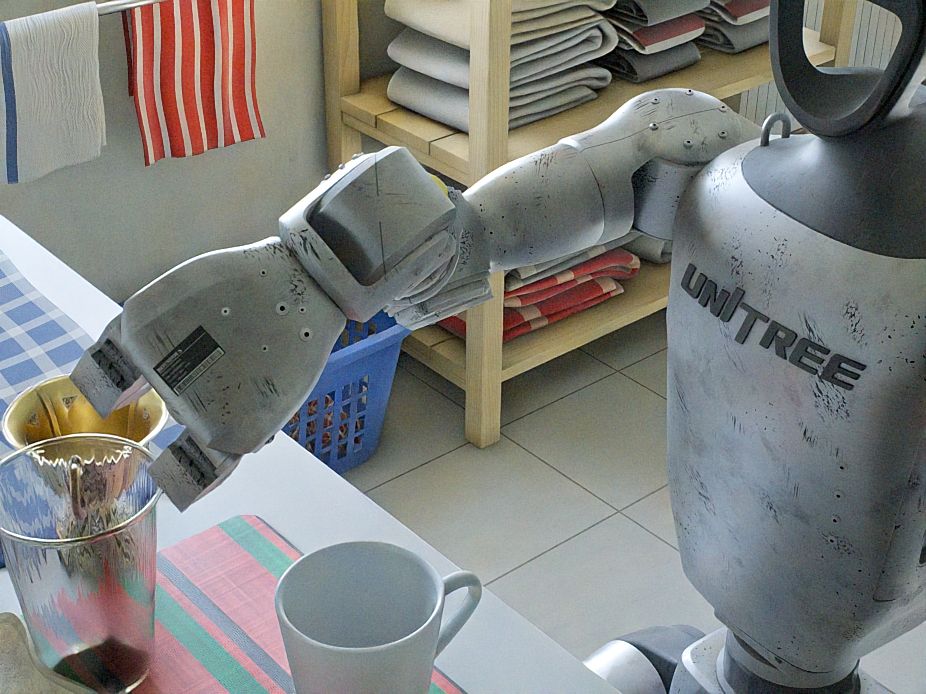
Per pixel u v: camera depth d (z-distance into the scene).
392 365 2.452
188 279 0.658
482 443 2.567
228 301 0.655
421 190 0.663
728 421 0.874
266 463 0.992
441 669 0.829
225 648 0.839
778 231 0.826
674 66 2.641
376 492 2.466
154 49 2.234
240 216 2.579
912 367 0.771
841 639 0.888
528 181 0.882
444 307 0.840
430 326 2.650
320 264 0.651
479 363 2.488
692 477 0.935
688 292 0.880
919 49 0.726
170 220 2.487
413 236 0.655
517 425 2.636
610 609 2.227
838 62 2.799
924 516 0.833
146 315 0.655
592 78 2.548
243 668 0.825
